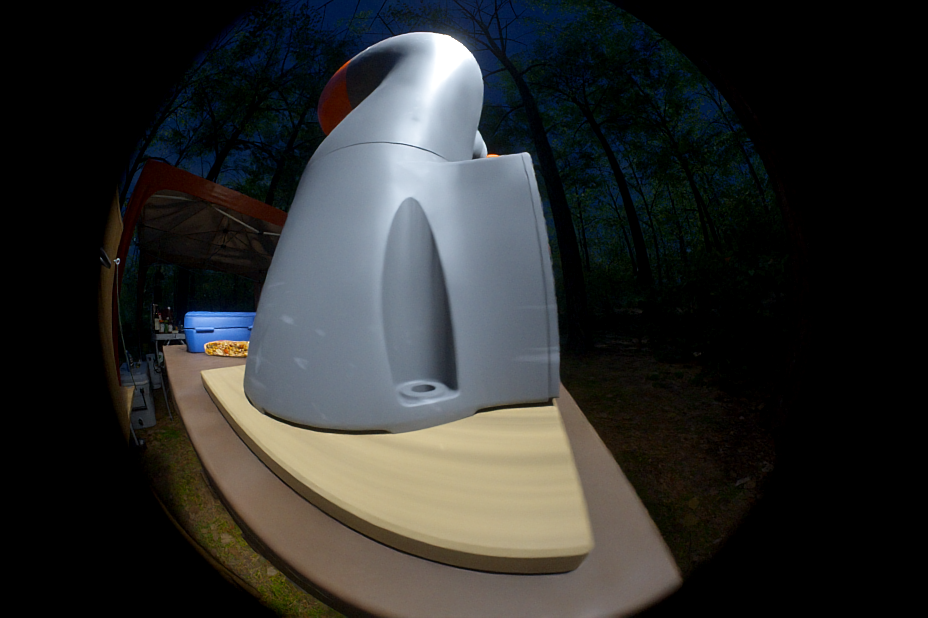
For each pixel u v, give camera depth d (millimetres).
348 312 82
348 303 83
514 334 98
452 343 97
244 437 50
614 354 3236
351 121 110
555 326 94
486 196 115
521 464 50
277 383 68
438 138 131
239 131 4425
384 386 75
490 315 101
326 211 97
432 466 52
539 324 96
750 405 457
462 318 99
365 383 74
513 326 99
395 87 113
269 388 68
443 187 119
